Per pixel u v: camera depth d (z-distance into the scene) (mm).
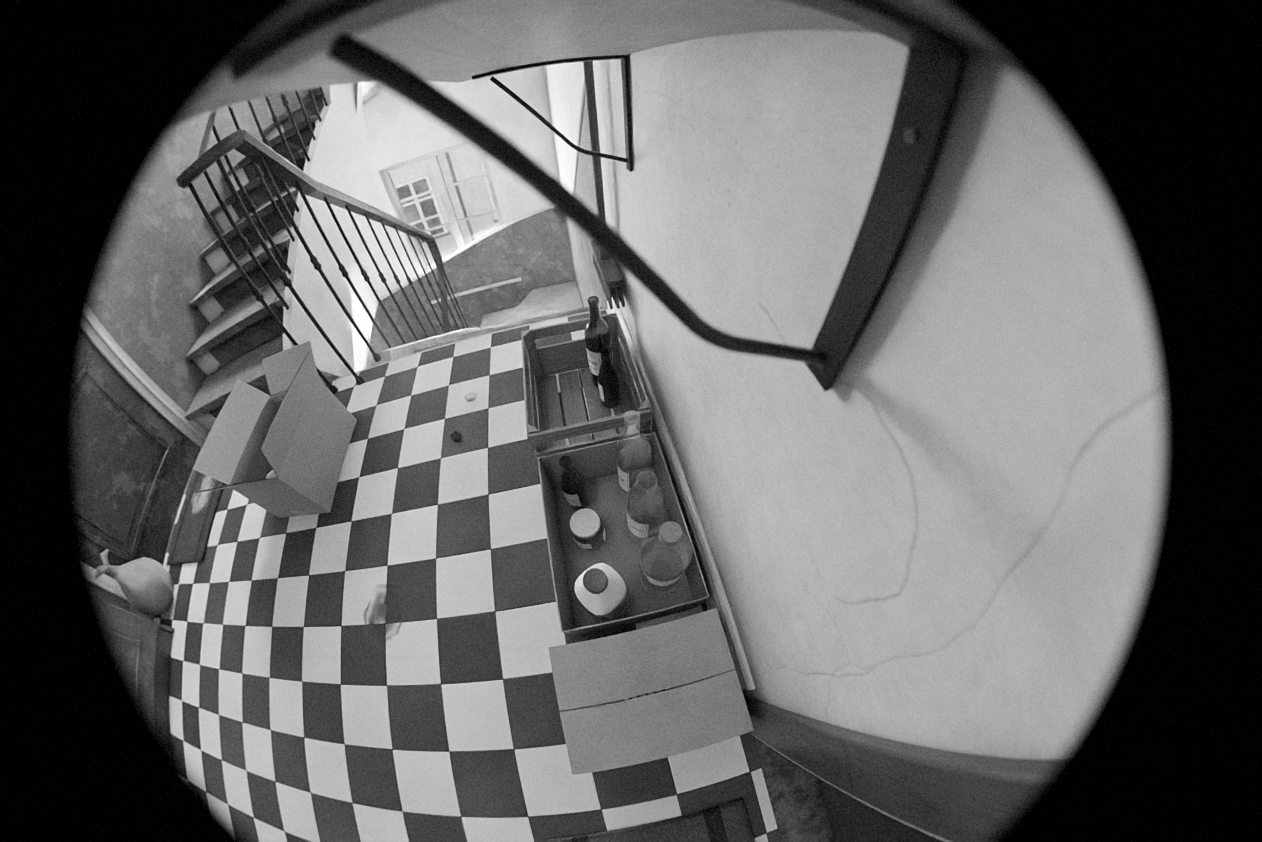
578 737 443
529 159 93
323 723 522
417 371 1172
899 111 92
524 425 996
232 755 395
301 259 971
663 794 478
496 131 83
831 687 265
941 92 67
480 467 922
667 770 507
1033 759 55
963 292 107
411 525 830
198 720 417
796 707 342
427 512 850
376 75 55
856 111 119
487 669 633
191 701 445
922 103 78
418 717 563
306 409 807
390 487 898
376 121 1815
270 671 573
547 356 1027
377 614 693
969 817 70
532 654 652
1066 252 53
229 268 1073
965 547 128
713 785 480
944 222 103
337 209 1187
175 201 697
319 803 395
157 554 684
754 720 465
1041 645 75
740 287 321
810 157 169
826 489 255
